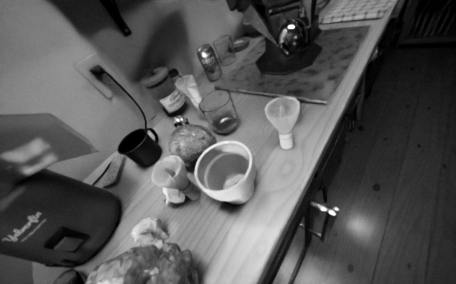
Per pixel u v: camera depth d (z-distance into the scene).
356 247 0.916
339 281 0.857
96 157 0.567
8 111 0.403
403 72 1.554
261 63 0.609
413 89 1.409
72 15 0.435
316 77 0.473
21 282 0.515
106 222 0.365
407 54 1.677
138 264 0.187
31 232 0.275
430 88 1.363
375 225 0.947
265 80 0.548
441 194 0.937
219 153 0.330
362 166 1.163
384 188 1.042
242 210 0.319
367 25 0.553
